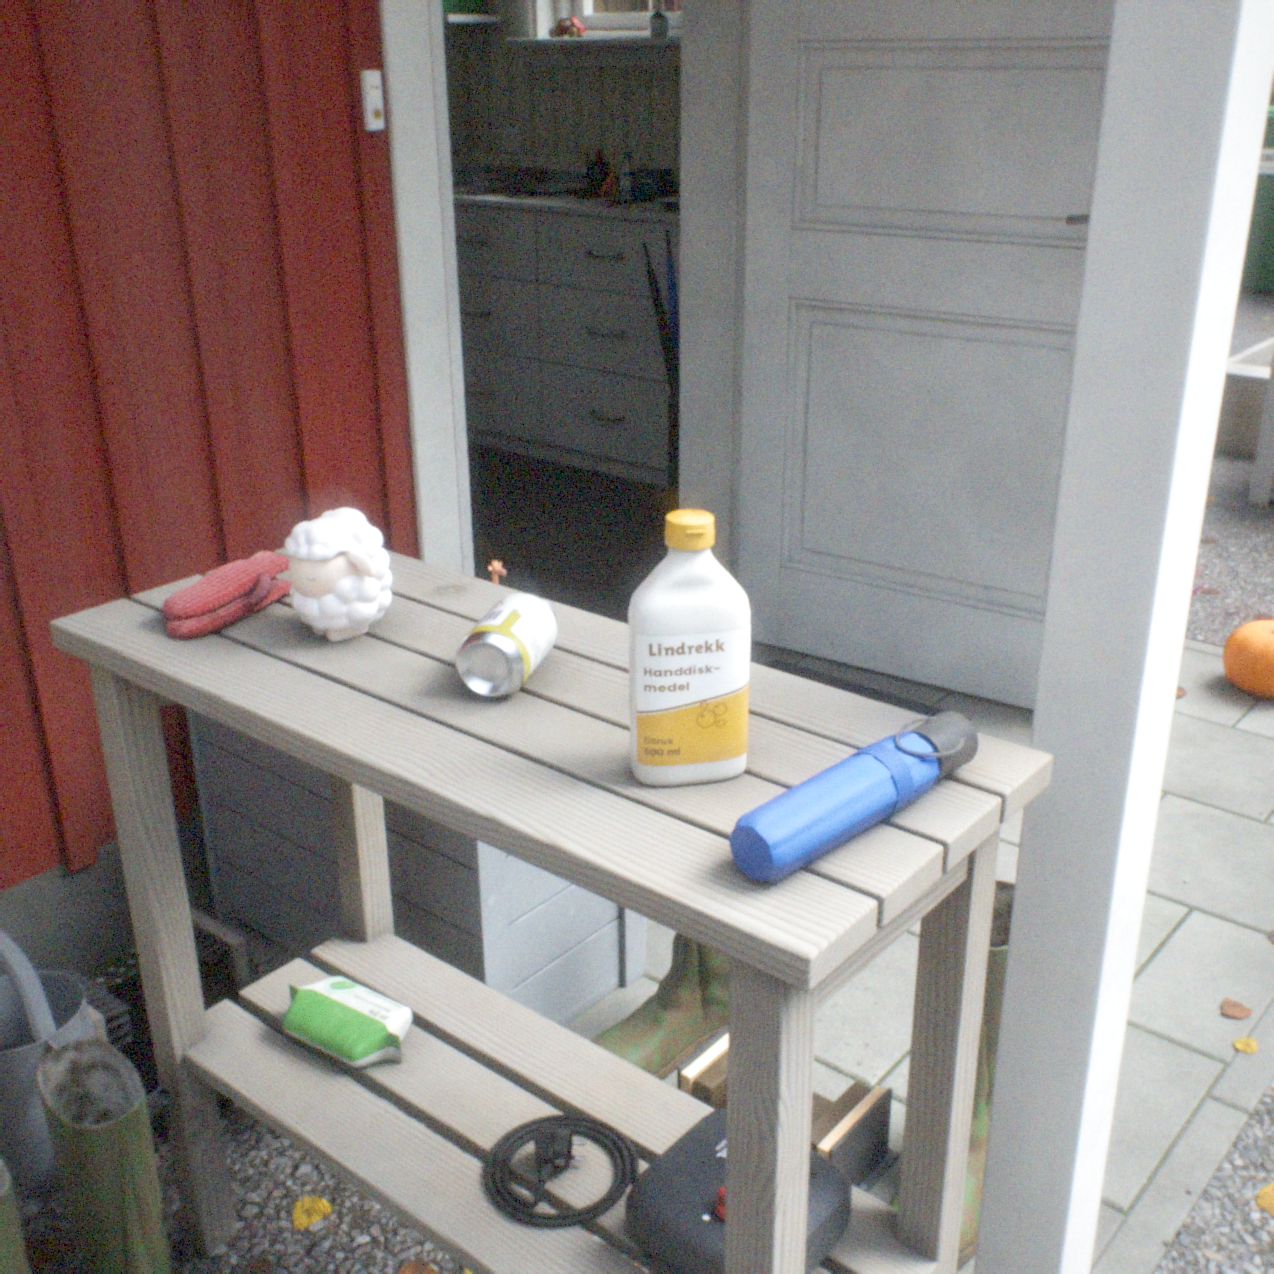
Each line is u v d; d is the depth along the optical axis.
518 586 3.747
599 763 1.135
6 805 2.044
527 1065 1.570
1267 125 7.526
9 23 1.789
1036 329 2.778
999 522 2.946
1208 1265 1.682
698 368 3.298
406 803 1.123
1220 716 3.028
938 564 3.057
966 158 2.742
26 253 1.874
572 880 1.020
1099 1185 1.444
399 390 2.403
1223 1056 2.025
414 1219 1.374
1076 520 1.155
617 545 4.073
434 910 1.946
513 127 5.056
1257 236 7.742
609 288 4.448
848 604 3.209
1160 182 1.034
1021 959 1.323
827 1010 2.121
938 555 3.050
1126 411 1.101
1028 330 2.788
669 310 3.634
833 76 2.840
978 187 2.747
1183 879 2.445
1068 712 1.213
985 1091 1.727
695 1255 1.251
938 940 1.199
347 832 1.734
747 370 3.161
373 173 2.254
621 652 1.340
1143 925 2.320
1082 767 1.220
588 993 2.116
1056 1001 1.312
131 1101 1.498
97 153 1.915
